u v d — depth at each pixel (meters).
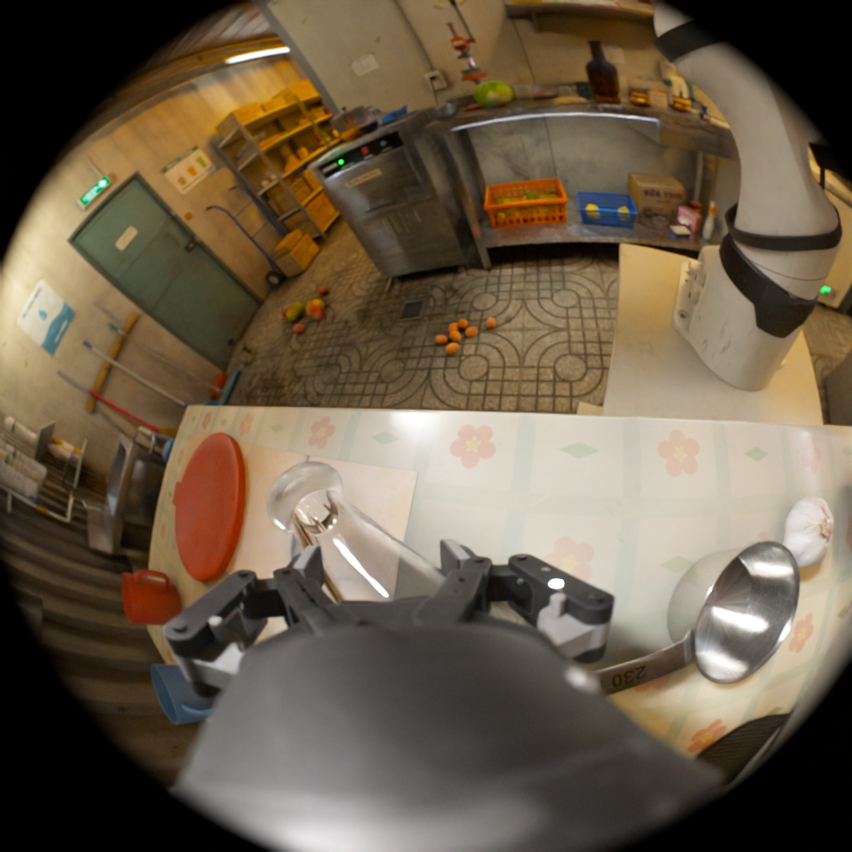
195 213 1.438
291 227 2.422
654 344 0.277
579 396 1.019
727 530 0.121
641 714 0.086
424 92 0.871
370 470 0.229
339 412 0.268
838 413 0.415
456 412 0.228
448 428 0.223
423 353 1.352
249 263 2.162
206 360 1.919
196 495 0.296
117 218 0.761
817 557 0.055
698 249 0.901
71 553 0.232
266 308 2.327
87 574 0.235
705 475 0.143
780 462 0.116
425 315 1.464
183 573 0.263
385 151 0.851
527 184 1.259
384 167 0.917
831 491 0.077
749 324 0.165
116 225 0.783
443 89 0.846
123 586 0.184
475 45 0.550
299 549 0.219
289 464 0.263
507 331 1.249
